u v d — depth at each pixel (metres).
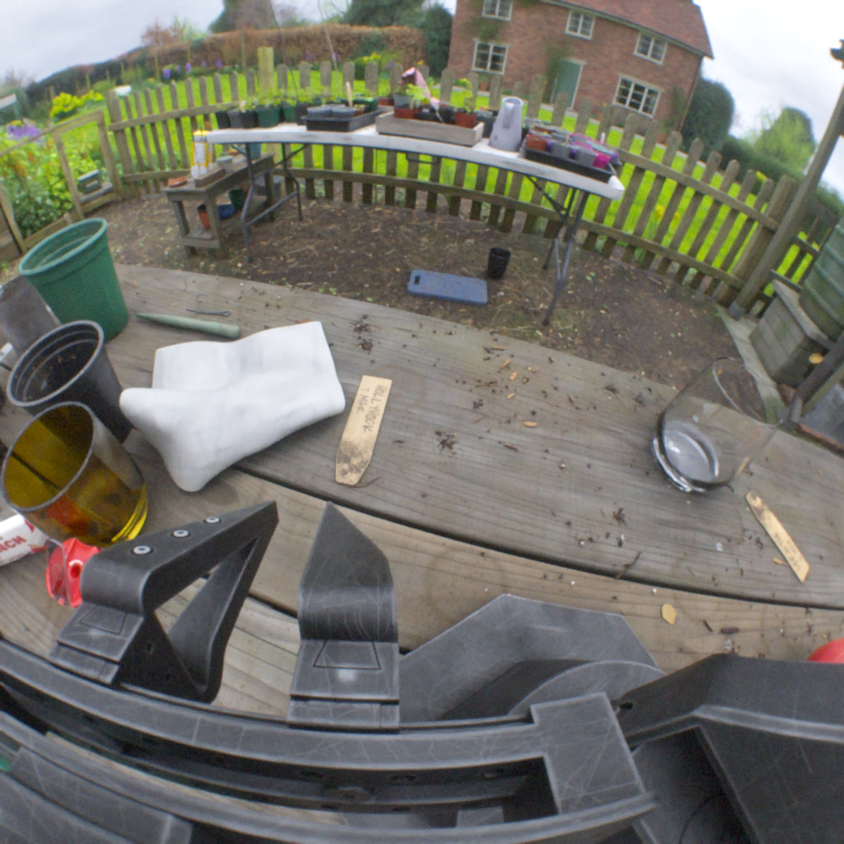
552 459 0.288
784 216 1.578
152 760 0.052
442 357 0.349
